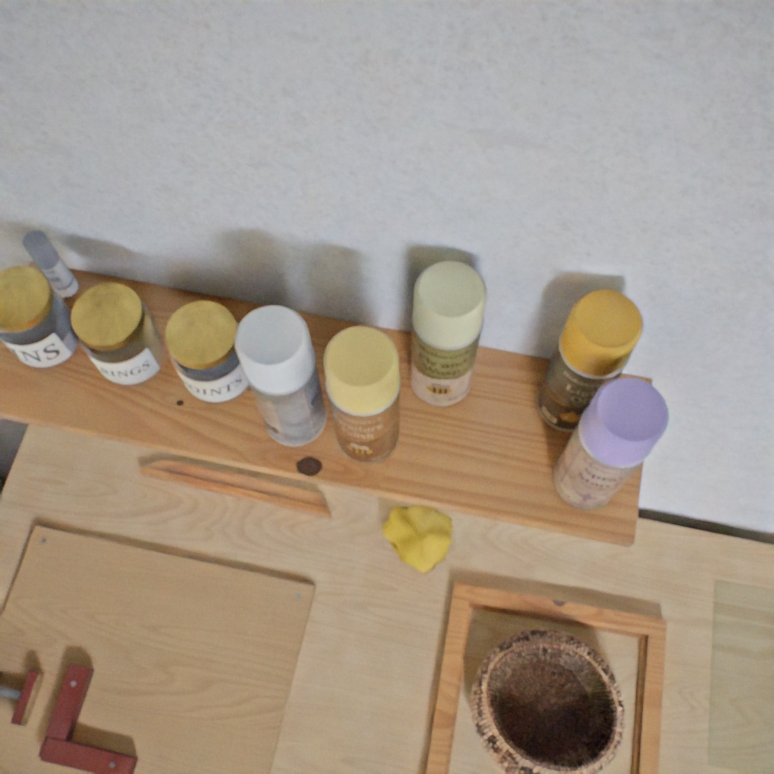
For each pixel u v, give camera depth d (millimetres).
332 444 899
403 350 939
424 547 1249
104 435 907
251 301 962
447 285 752
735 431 1005
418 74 591
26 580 1255
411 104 620
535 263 773
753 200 636
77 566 1262
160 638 1223
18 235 936
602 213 687
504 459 892
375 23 558
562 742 1177
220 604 1240
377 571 1269
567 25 527
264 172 733
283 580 1253
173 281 958
